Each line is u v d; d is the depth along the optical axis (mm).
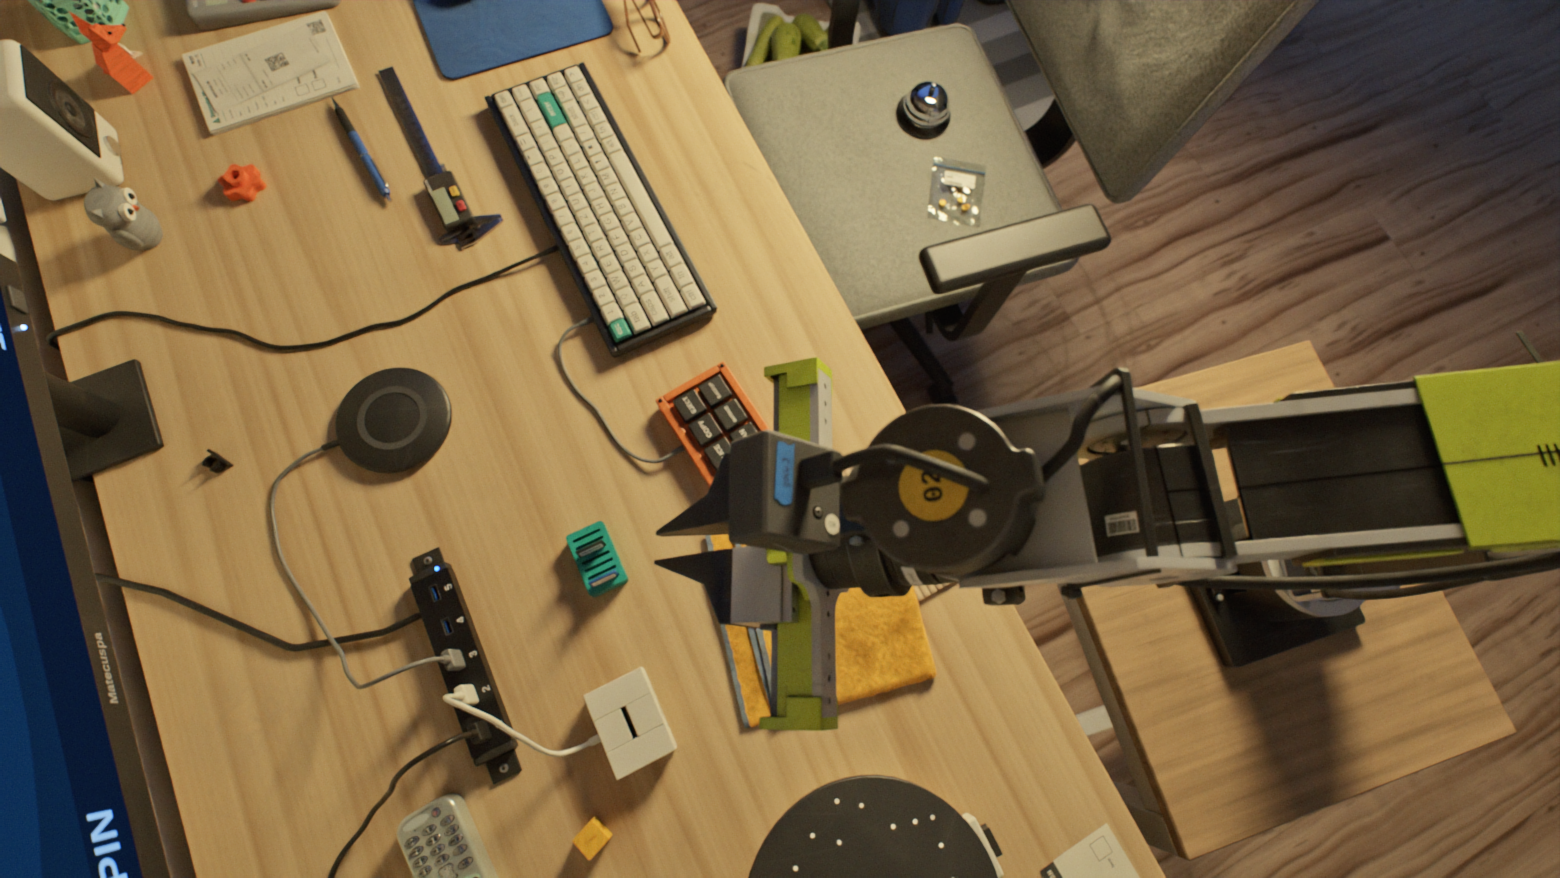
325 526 663
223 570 646
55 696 368
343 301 726
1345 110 1847
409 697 627
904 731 648
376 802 603
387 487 677
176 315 710
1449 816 1374
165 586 639
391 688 628
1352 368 1635
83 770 365
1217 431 322
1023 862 624
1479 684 715
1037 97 1783
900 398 1537
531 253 756
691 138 810
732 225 782
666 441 708
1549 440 294
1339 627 706
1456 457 297
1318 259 1712
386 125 787
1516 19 1981
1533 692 1453
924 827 593
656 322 720
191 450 674
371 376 695
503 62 816
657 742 607
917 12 1695
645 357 732
